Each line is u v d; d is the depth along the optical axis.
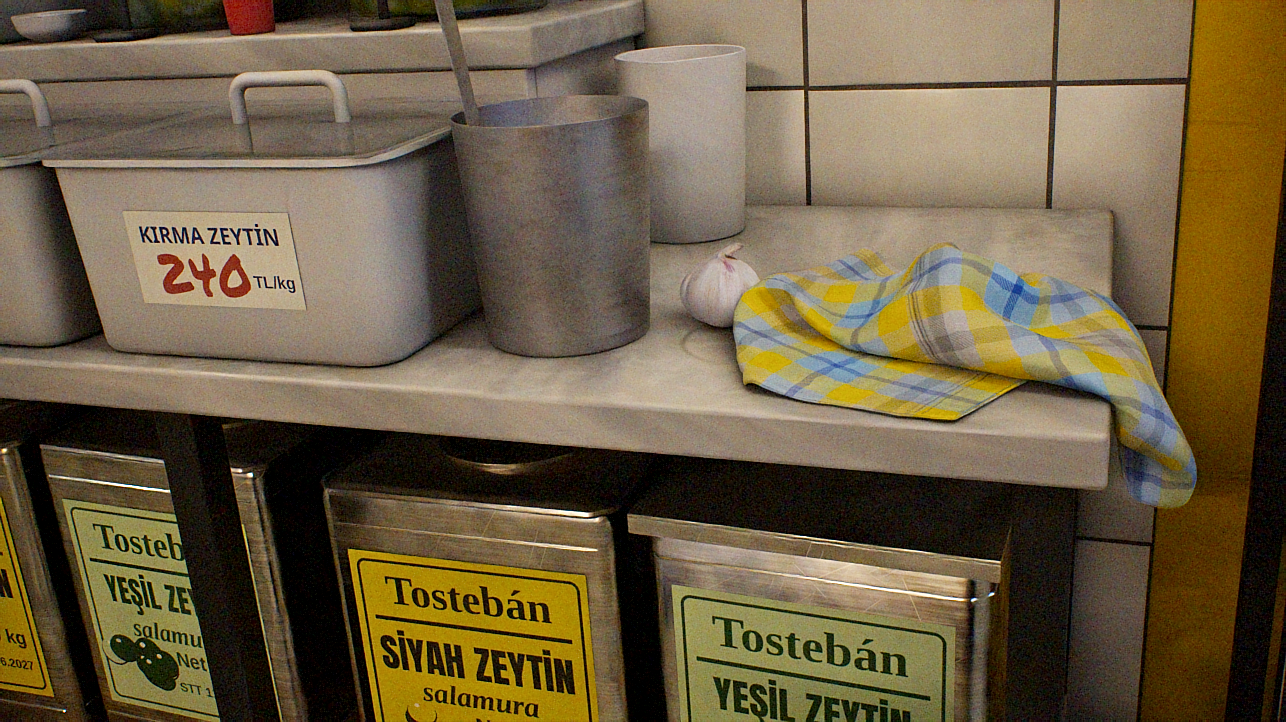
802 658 0.823
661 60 1.023
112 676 1.098
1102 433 0.592
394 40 0.904
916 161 1.039
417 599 0.917
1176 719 1.133
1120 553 1.095
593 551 0.852
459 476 0.910
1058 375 0.633
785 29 1.039
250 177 0.720
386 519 0.902
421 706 0.951
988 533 0.772
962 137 1.020
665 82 0.925
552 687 0.904
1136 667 1.127
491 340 0.775
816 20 1.028
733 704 0.857
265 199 0.723
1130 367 0.646
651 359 0.732
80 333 0.838
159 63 0.980
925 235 0.958
